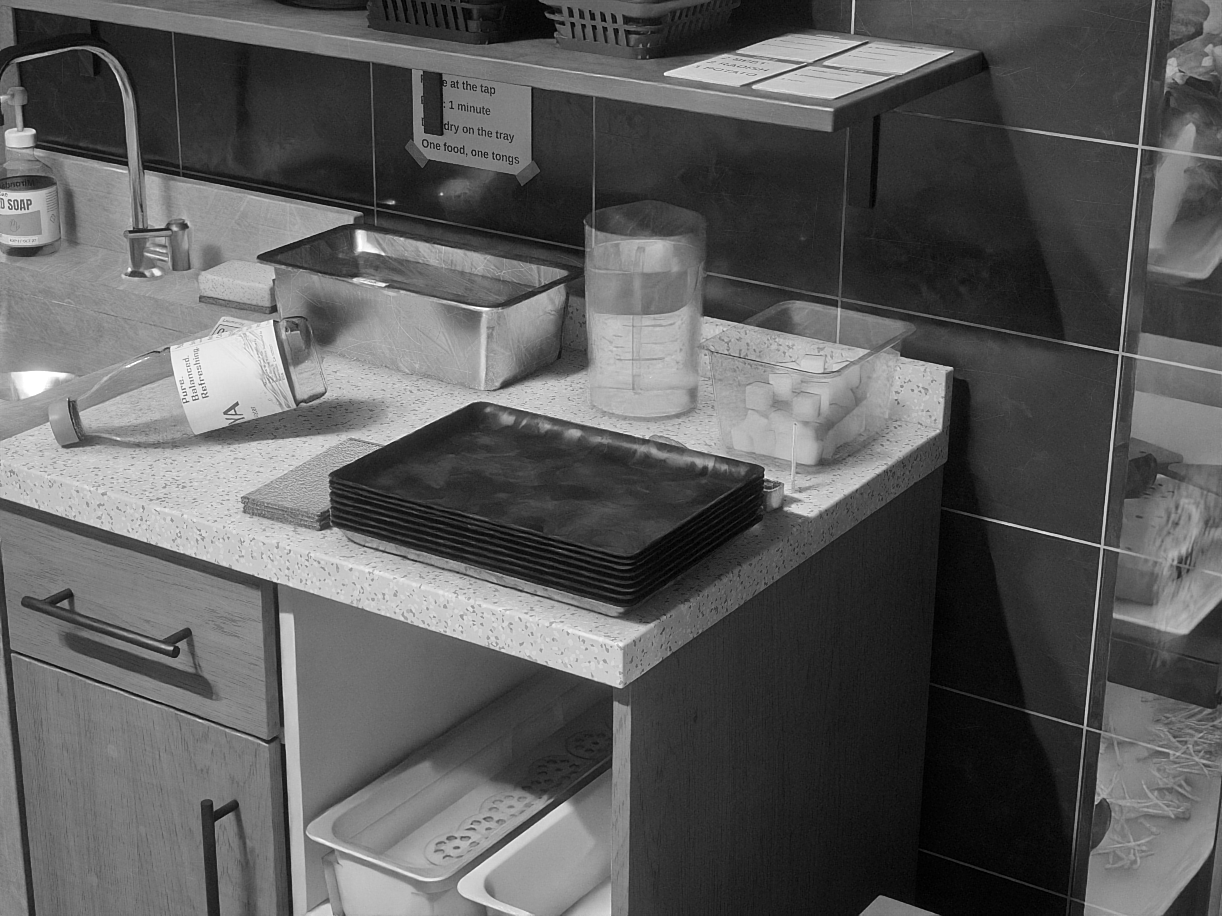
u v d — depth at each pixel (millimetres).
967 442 2310
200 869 2229
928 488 2287
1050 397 2243
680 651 1916
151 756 2218
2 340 2838
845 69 2073
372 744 2226
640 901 1949
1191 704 2260
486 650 2363
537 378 2406
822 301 2353
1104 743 2328
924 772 2461
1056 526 2283
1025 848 2419
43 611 2172
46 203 2802
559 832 2167
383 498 1943
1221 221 2094
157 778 2223
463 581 1932
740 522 1981
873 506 2174
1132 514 2233
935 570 2347
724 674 1993
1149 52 2084
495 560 1905
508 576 1898
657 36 2112
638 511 1950
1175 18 2061
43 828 2348
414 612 1938
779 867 2175
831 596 2146
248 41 2274
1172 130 2094
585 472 2032
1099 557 2267
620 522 1928
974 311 2261
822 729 2192
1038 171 2178
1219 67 2052
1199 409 2162
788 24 2278
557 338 2437
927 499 2291
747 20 2302
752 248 2380
